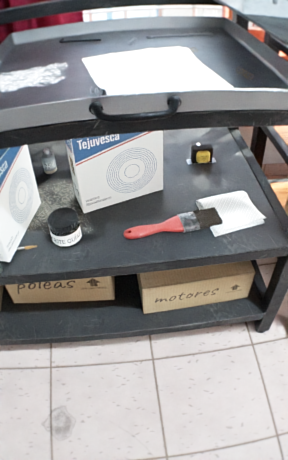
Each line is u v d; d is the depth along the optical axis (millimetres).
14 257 790
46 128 528
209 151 992
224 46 767
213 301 1013
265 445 822
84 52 752
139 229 819
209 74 628
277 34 478
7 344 967
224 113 543
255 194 918
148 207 892
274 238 808
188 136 1123
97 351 1052
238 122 557
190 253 786
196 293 971
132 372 1002
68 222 771
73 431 874
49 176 997
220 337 1073
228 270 953
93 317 1000
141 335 990
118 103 498
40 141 542
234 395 937
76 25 860
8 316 1002
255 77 624
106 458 820
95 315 1005
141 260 776
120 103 498
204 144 1088
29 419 893
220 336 1076
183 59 686
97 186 846
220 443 839
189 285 940
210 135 1126
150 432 872
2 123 494
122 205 900
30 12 819
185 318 991
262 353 1025
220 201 883
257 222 845
